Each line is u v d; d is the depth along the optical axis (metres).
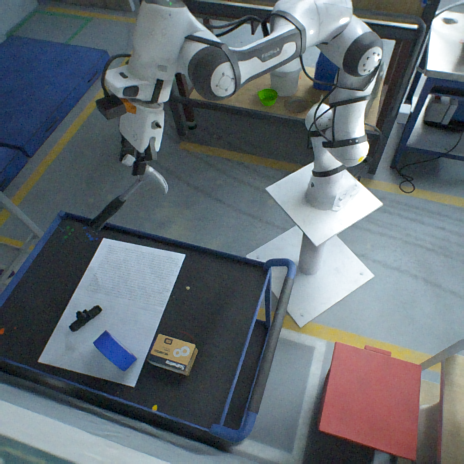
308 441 1.586
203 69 0.649
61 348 1.041
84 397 1.706
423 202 2.237
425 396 1.558
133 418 1.653
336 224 1.397
